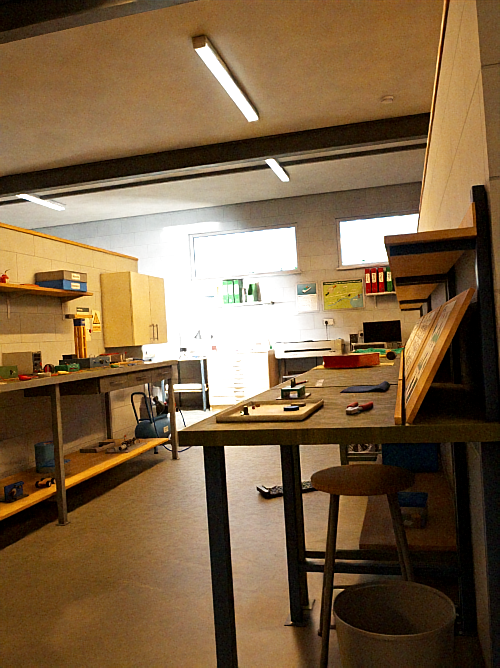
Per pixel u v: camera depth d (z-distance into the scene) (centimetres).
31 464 435.9
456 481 199.5
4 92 475.8
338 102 542.7
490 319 119.7
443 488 293.4
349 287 885.1
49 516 370.3
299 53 442.3
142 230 969.3
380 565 207.6
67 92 484.3
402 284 217.1
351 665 140.3
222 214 934.6
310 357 901.3
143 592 248.5
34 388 355.3
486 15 115.6
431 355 140.6
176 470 481.8
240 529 323.4
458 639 195.1
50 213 915.0
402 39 429.6
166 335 619.1
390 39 428.6
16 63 428.8
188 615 225.1
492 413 119.8
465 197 157.4
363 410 147.3
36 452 410.3
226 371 859.0
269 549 290.2
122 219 978.2
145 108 528.7
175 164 654.7
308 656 190.9
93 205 881.6
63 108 516.3
